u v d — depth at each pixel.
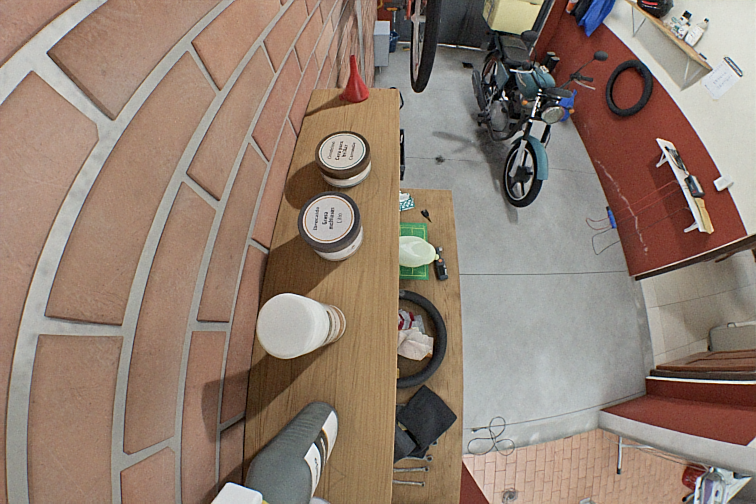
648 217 1.528
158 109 0.153
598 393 1.324
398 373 0.733
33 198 0.068
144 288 0.153
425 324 0.818
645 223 1.559
